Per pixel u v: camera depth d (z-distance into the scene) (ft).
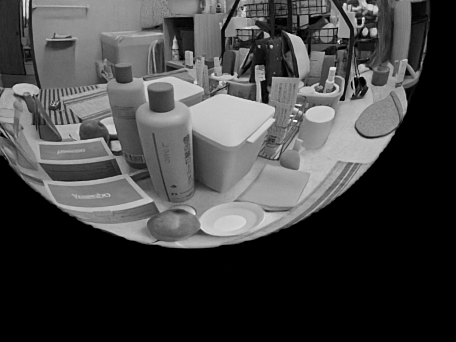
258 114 0.643
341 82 1.070
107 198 0.297
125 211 0.253
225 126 0.584
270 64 1.364
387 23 1.429
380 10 1.549
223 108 0.737
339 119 0.852
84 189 0.298
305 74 1.305
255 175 0.619
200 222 0.254
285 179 0.459
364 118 0.608
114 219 0.188
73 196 0.205
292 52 1.381
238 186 0.553
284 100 0.906
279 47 1.449
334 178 0.260
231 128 0.565
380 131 0.286
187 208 0.379
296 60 1.349
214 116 0.670
